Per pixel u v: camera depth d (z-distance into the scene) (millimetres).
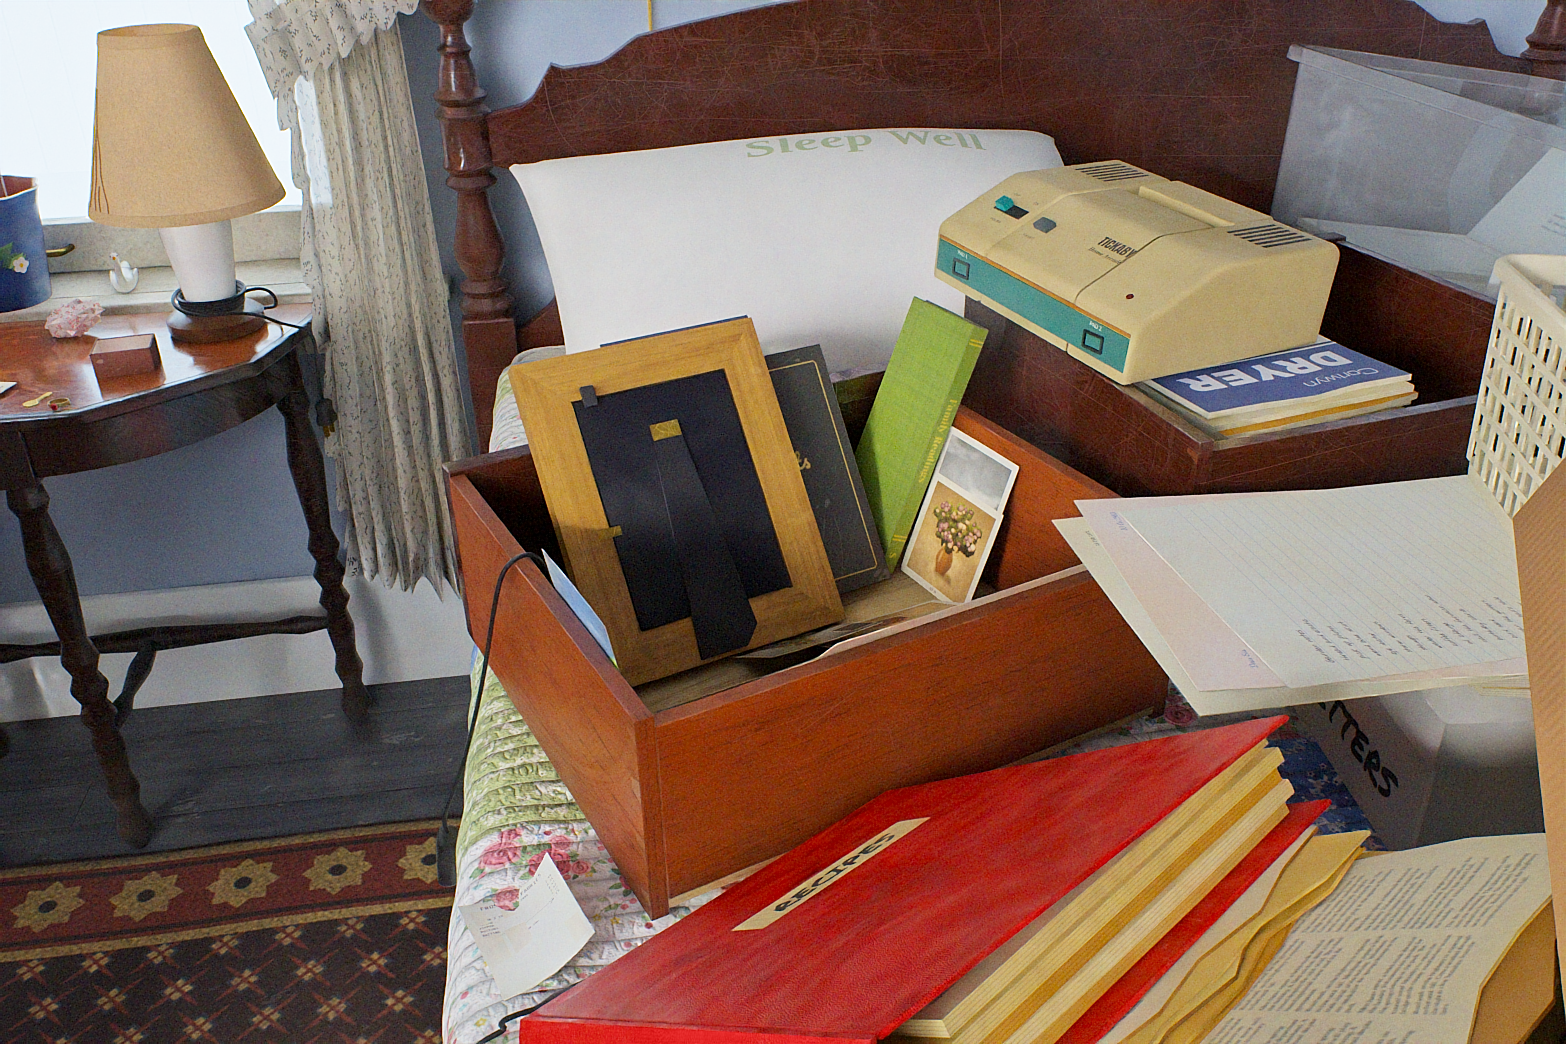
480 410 1702
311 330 1600
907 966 479
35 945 1526
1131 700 915
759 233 1318
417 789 1766
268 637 1915
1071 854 524
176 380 1436
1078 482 944
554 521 958
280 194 1511
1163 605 759
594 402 972
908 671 794
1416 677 696
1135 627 753
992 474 1024
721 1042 500
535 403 959
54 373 1461
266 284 1692
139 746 1860
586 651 767
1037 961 483
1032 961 485
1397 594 768
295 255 1779
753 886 722
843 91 1602
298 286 1681
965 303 1199
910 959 485
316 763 1819
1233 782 569
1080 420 1039
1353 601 761
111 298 1654
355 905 1570
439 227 1691
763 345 1281
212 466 1796
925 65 1602
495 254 1617
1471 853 506
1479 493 872
